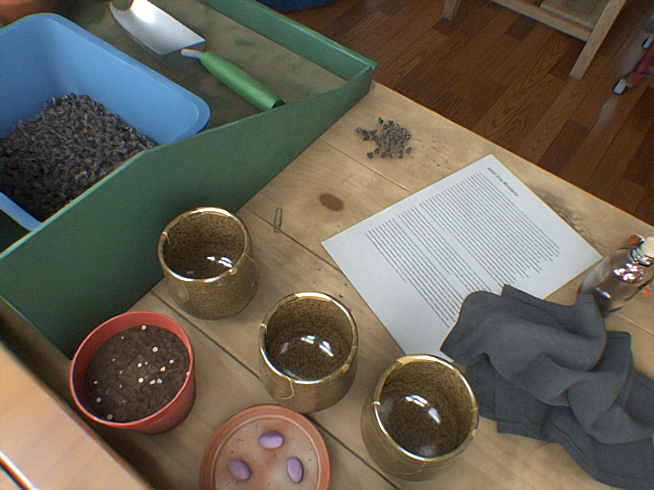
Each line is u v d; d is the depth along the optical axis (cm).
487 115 179.8
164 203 41.8
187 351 37.9
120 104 54.0
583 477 40.3
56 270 35.8
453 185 56.1
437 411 40.7
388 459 35.0
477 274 49.9
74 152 52.8
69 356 42.5
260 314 46.6
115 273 41.5
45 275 35.2
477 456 40.8
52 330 39.0
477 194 55.5
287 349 43.1
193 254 46.6
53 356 43.5
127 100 52.5
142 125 54.0
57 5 63.5
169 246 41.9
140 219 40.4
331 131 59.8
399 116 61.8
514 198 55.5
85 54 51.7
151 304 46.6
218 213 42.3
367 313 47.2
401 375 39.4
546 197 55.9
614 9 169.4
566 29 184.2
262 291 47.9
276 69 64.7
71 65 55.0
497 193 55.7
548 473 40.3
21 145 52.9
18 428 33.0
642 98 189.1
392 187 55.6
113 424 33.3
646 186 165.2
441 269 50.1
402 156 57.4
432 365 36.9
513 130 176.3
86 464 32.1
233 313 43.3
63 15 68.6
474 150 59.3
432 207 54.2
